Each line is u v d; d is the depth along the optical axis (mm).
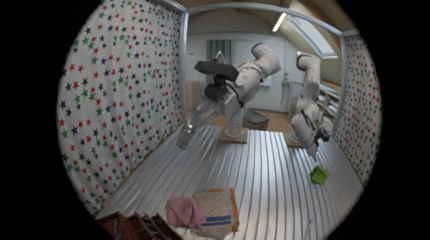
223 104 297
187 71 3901
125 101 465
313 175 441
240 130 859
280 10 537
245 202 408
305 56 454
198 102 3911
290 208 330
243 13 2736
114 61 344
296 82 2925
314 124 2377
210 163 639
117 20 249
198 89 3784
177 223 286
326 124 1759
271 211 343
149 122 660
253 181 517
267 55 510
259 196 440
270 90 3476
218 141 855
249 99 442
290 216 291
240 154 727
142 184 440
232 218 318
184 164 635
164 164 601
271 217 314
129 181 430
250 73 350
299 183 448
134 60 472
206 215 308
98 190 234
